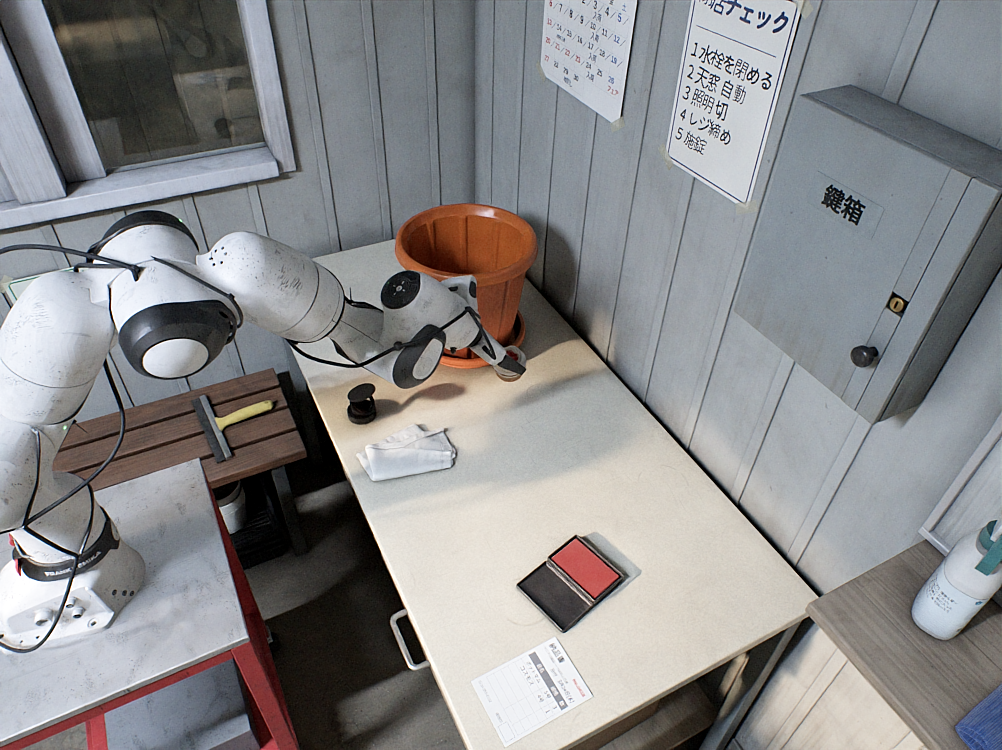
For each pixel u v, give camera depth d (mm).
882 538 1036
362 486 1315
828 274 871
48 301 759
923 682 793
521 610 1137
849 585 883
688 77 1115
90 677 1039
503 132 1760
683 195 1210
